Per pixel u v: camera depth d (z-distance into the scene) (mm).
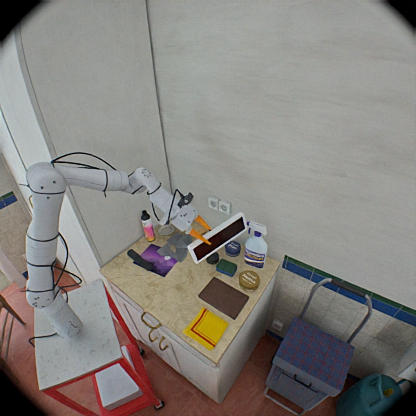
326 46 661
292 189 989
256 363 1597
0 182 1726
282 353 1056
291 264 1207
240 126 986
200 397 1425
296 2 640
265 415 1322
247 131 979
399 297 919
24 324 1786
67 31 723
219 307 1004
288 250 1174
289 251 1173
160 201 854
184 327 951
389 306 968
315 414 1297
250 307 1018
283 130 885
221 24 809
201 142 1159
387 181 749
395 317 974
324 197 921
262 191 1087
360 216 867
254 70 832
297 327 1158
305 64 724
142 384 1049
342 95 707
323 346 1069
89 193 1030
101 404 1205
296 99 800
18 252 2012
